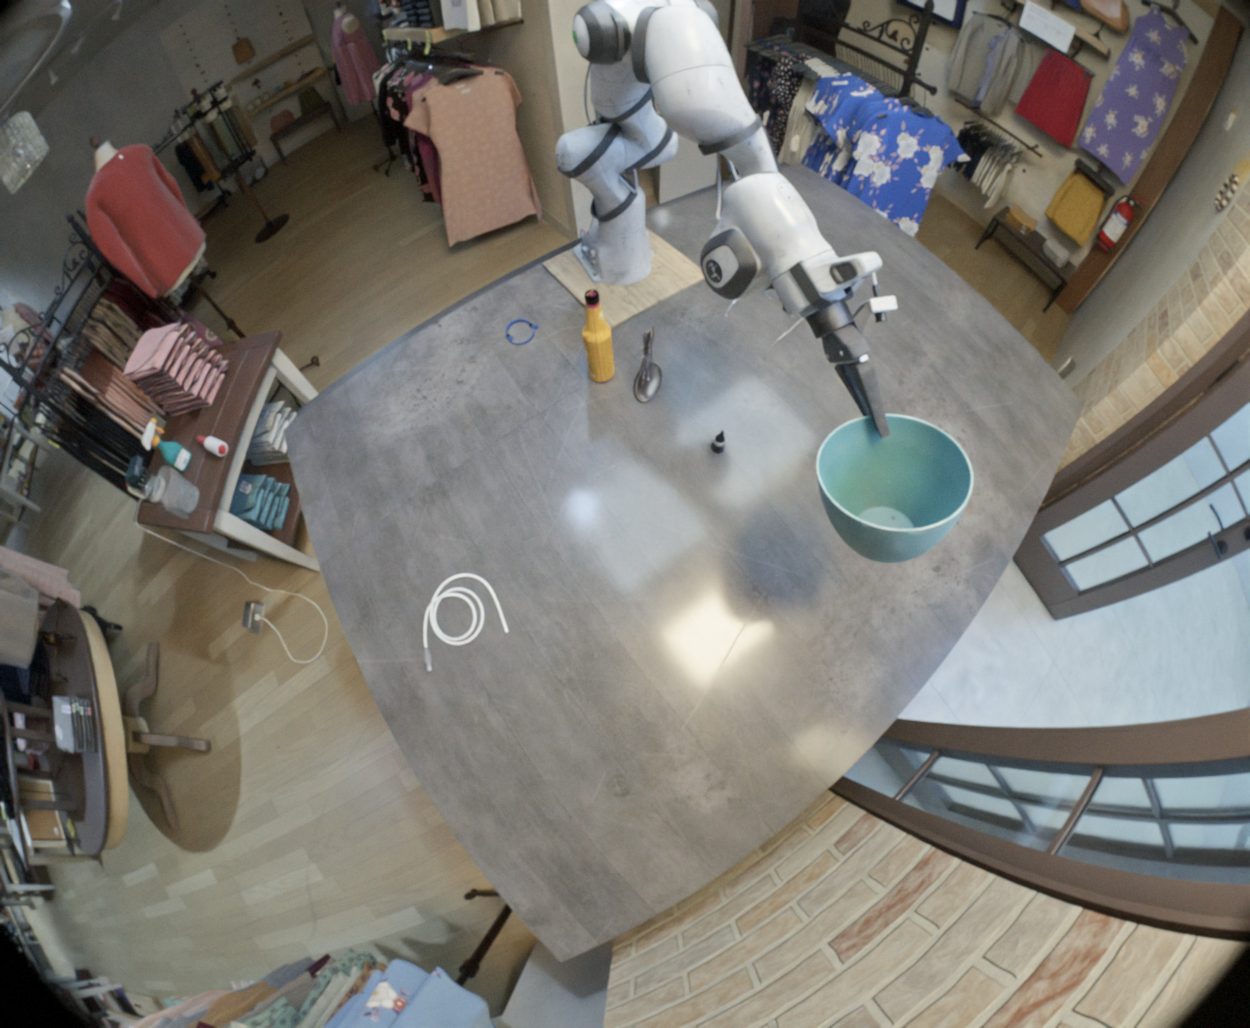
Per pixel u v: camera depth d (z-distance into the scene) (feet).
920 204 5.021
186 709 4.227
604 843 1.836
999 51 4.464
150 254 2.960
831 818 2.034
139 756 3.160
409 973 1.269
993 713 4.204
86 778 1.607
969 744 2.131
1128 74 2.241
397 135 6.865
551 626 2.358
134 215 2.476
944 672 4.550
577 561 2.512
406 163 8.070
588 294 2.377
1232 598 3.755
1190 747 0.515
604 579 2.465
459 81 5.040
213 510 3.314
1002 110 5.944
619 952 1.775
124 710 3.280
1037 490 2.578
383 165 10.494
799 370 3.041
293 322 7.578
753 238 1.532
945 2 4.530
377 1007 0.873
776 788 1.933
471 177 6.329
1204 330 1.541
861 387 1.545
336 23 5.639
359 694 4.646
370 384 3.112
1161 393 2.233
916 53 3.151
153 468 3.507
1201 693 3.158
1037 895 0.545
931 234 8.342
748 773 1.982
